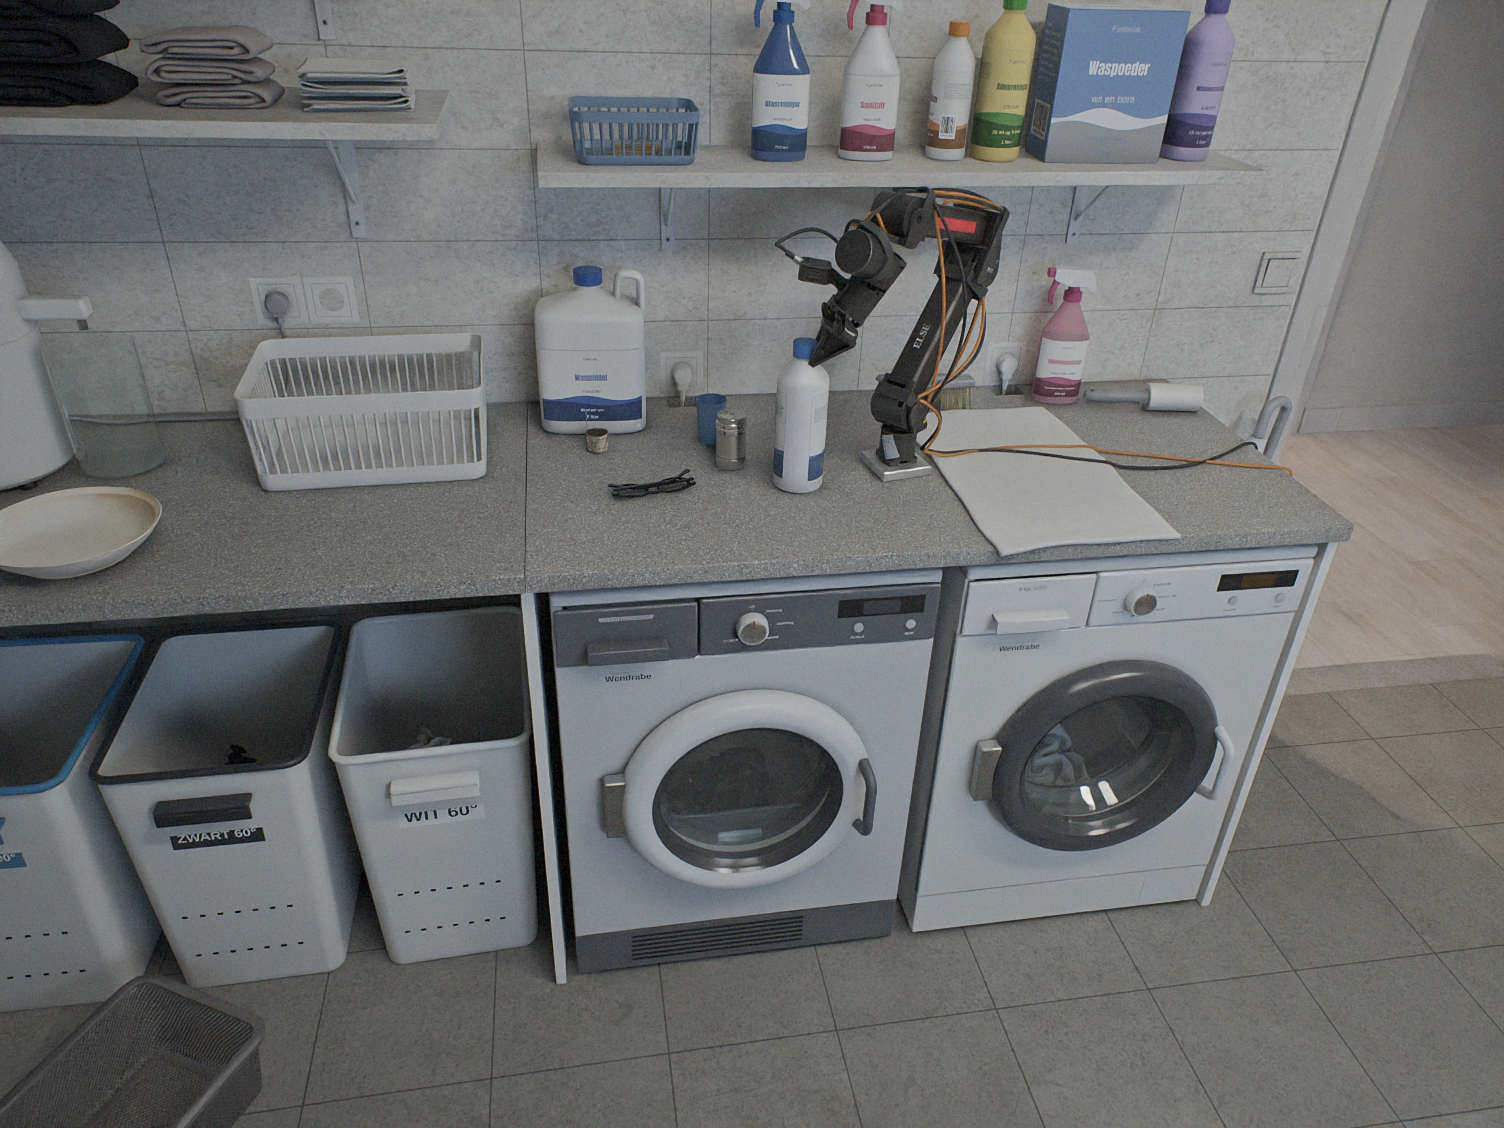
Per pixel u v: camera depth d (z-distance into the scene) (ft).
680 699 5.673
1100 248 6.893
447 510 5.543
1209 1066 6.329
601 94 5.927
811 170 5.672
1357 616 10.454
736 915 6.605
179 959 6.375
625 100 5.825
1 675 6.609
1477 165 12.637
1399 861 7.761
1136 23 5.721
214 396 6.406
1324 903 7.403
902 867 7.097
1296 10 6.351
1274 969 6.925
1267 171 6.826
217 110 5.014
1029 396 7.118
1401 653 9.955
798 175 5.613
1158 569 5.780
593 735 5.696
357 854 7.165
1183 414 6.951
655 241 6.383
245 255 6.038
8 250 5.358
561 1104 5.981
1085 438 6.584
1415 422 14.331
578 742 5.702
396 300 6.301
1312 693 9.392
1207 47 5.886
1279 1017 6.628
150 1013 6.114
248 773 5.707
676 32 5.836
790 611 5.489
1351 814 8.145
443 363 6.289
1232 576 5.876
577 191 6.164
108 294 6.022
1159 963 6.926
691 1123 5.915
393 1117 5.891
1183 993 6.743
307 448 6.054
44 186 5.703
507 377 6.651
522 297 6.417
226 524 5.343
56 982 6.278
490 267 6.296
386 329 6.376
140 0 5.363
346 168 5.881
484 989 6.580
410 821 6.073
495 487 5.774
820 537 5.447
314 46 5.583
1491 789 8.444
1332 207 7.015
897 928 7.077
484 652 7.118
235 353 6.300
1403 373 13.946
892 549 5.372
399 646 6.964
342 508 5.520
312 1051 6.203
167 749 6.545
